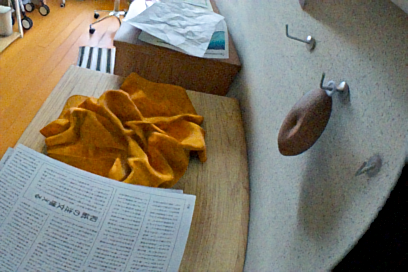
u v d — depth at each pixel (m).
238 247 0.130
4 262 0.083
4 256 0.089
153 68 0.506
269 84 0.284
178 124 0.344
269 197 0.159
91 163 0.279
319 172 0.095
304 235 0.054
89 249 0.113
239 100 0.395
